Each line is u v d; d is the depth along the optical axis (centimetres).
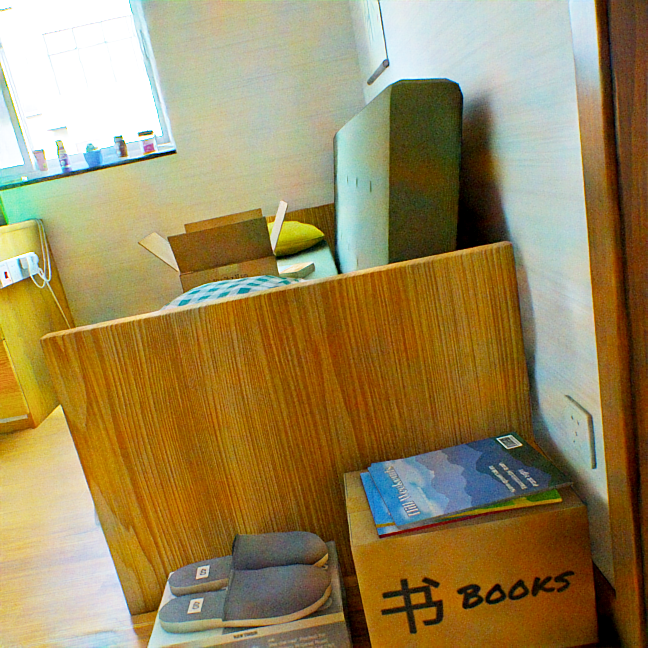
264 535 109.5
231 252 154.2
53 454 214.2
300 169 284.4
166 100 275.7
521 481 93.9
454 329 107.3
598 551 96.5
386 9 183.7
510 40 91.2
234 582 96.8
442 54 130.8
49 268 276.9
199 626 96.9
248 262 157.2
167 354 107.9
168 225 290.5
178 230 291.2
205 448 112.8
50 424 246.0
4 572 147.5
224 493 115.3
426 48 143.8
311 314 106.3
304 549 105.6
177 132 279.4
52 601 132.5
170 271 296.4
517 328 107.4
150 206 288.1
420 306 106.1
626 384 74.1
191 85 274.1
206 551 118.6
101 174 283.9
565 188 82.2
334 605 96.9
